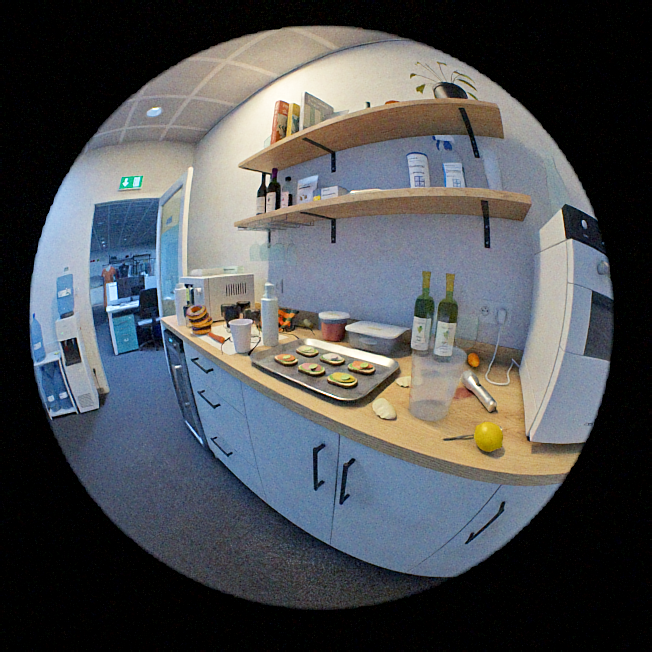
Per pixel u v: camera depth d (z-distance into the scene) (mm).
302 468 639
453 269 803
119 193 1556
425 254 865
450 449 355
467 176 671
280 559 626
